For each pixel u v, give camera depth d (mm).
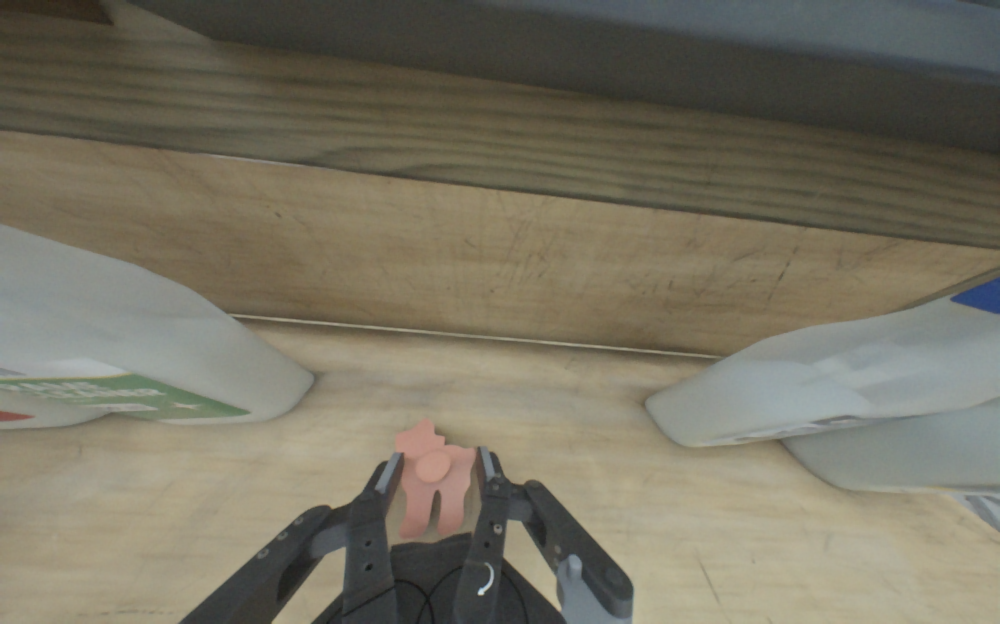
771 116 116
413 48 92
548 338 299
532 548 135
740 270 197
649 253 187
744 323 256
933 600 134
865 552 150
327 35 90
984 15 60
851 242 172
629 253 188
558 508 99
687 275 204
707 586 129
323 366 232
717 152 134
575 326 275
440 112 125
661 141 131
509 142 134
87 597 106
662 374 275
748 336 276
